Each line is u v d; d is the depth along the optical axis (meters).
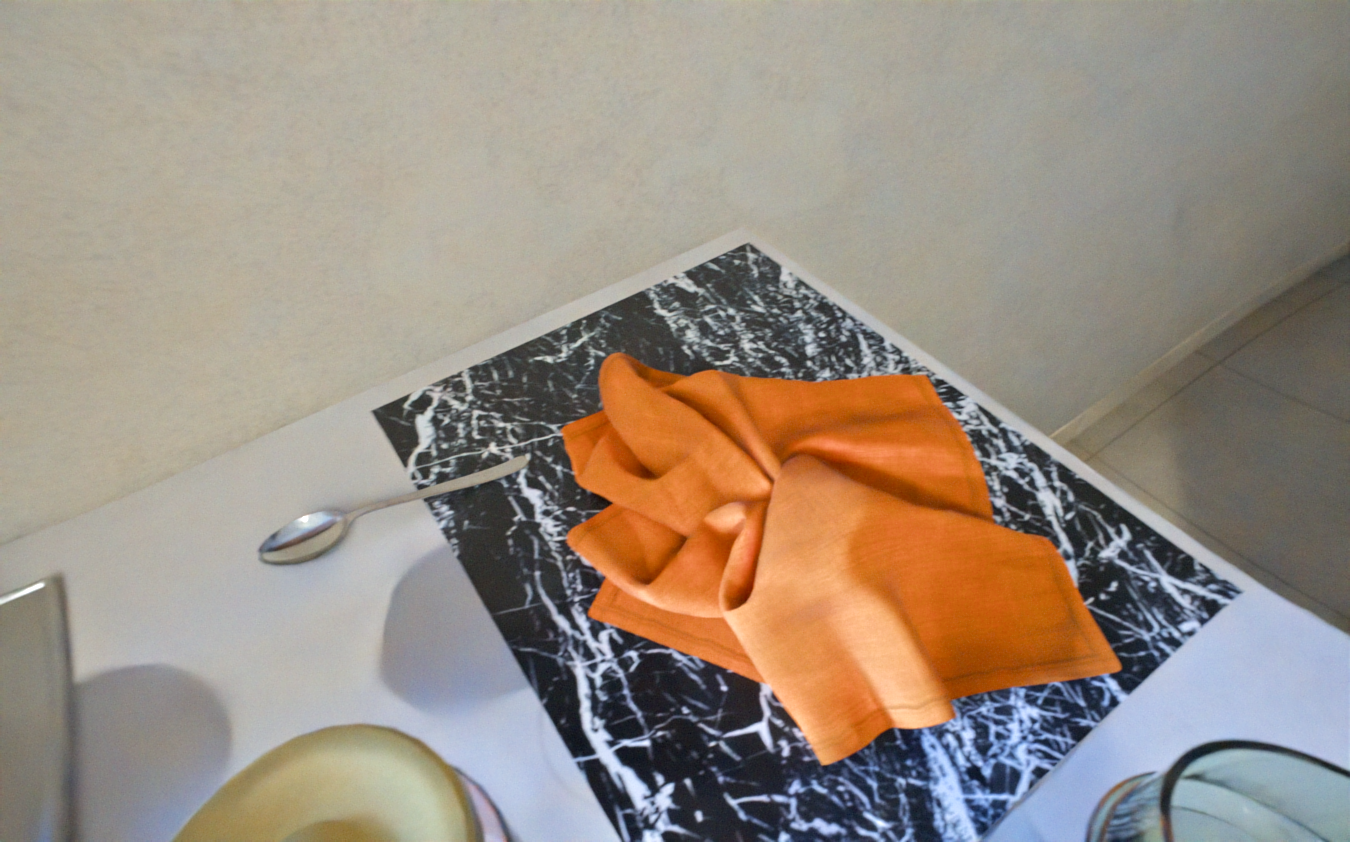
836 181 0.662
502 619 0.382
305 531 0.421
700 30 0.492
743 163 0.585
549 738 0.341
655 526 0.405
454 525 0.423
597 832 0.314
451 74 0.418
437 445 0.465
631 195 0.540
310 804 0.204
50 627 0.388
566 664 0.363
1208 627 0.363
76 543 0.429
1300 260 1.812
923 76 0.645
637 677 0.357
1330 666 0.351
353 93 0.394
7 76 0.328
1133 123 0.920
